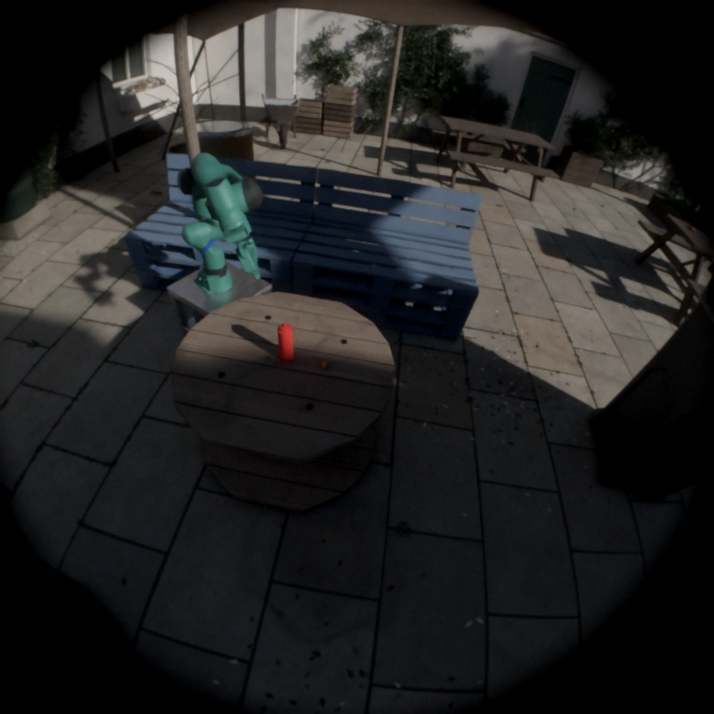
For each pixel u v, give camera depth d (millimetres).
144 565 1235
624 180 5915
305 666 1073
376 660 1106
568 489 1644
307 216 2496
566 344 2451
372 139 6019
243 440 1080
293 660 1083
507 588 1308
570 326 2615
